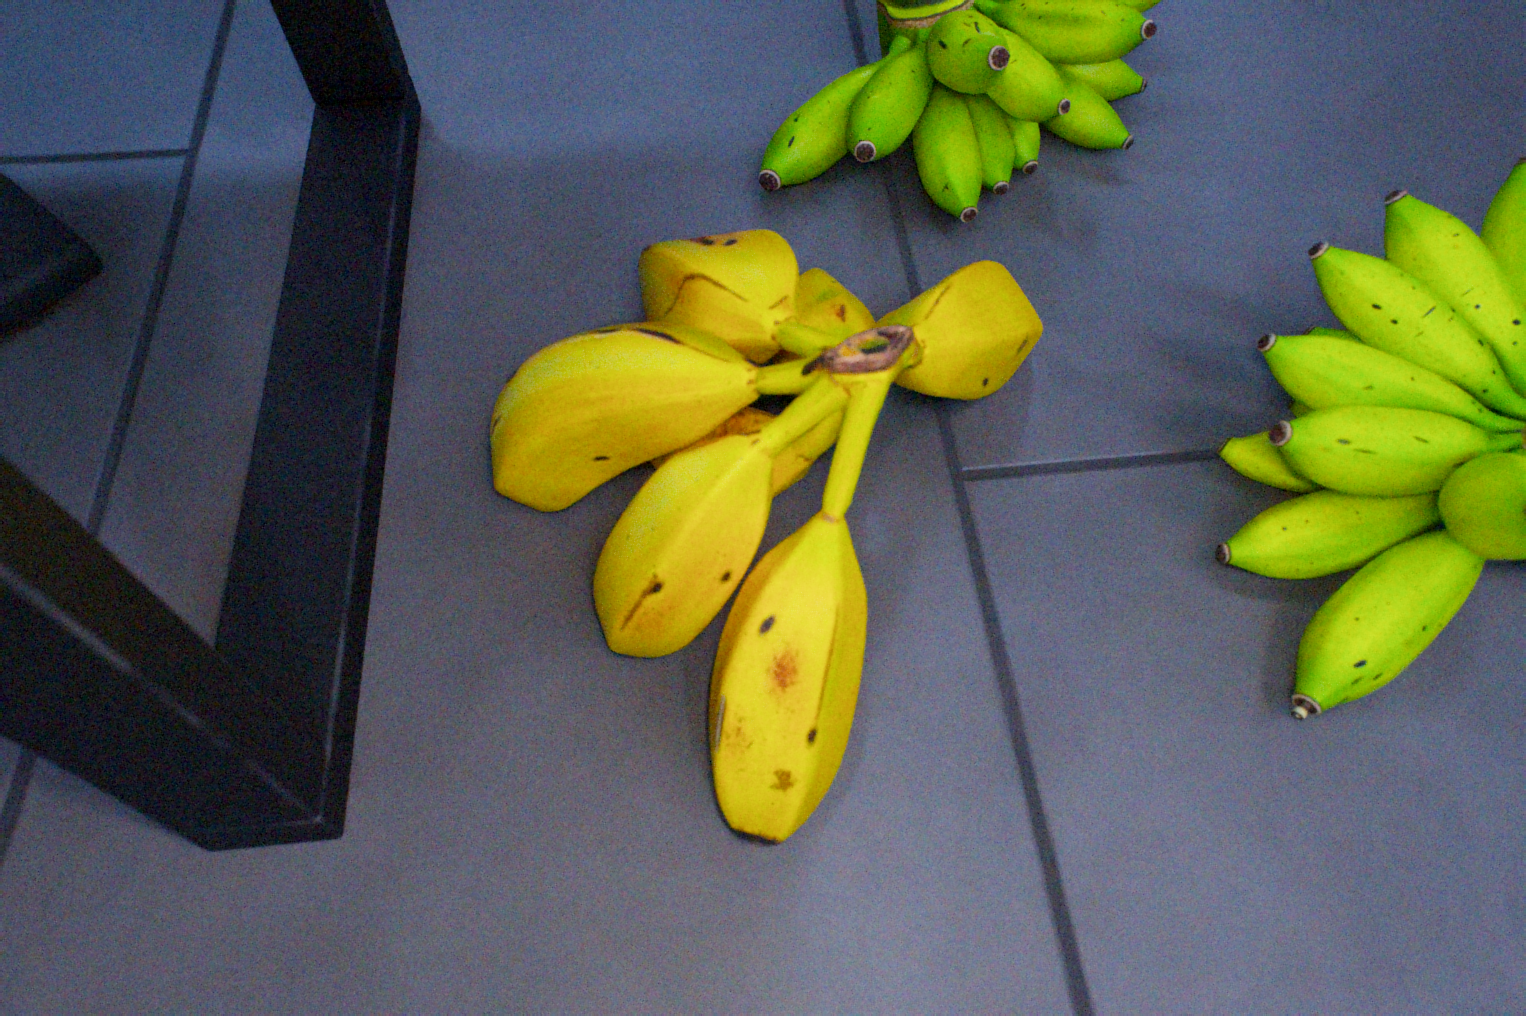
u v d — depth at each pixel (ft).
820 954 0.998
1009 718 1.115
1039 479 1.270
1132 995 0.976
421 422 1.332
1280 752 1.092
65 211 1.537
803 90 1.653
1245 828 1.052
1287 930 1.003
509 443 1.121
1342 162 1.543
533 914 1.021
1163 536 1.226
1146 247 1.464
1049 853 1.043
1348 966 0.987
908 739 1.104
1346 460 1.045
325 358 1.303
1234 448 1.233
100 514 1.268
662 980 0.989
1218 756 1.090
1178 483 1.263
